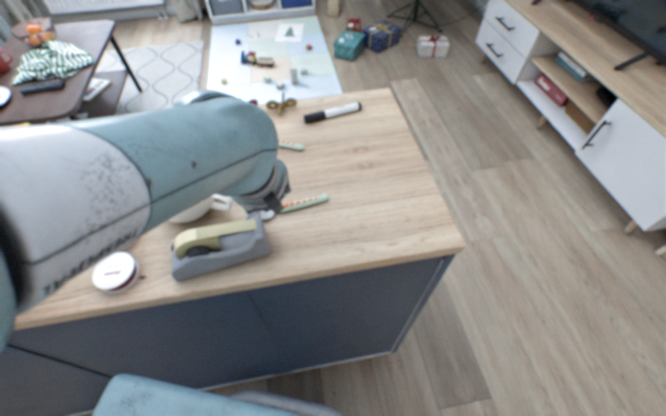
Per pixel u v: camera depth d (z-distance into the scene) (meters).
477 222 1.565
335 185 0.621
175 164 0.171
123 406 0.455
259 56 2.486
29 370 0.655
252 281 0.509
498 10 2.035
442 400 1.133
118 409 0.453
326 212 0.584
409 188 0.613
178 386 0.479
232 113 0.234
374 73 2.335
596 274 1.395
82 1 2.690
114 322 0.545
